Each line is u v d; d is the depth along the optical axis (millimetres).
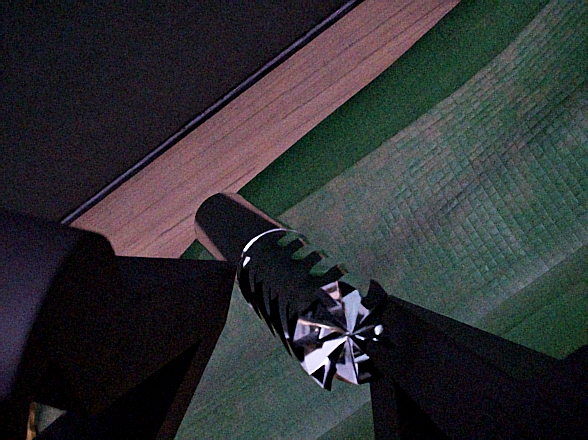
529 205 171
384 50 307
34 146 306
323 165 205
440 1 298
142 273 85
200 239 161
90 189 360
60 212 367
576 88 167
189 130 351
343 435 190
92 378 61
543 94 172
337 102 315
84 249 53
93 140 322
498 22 184
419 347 97
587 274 169
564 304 172
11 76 261
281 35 313
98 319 59
